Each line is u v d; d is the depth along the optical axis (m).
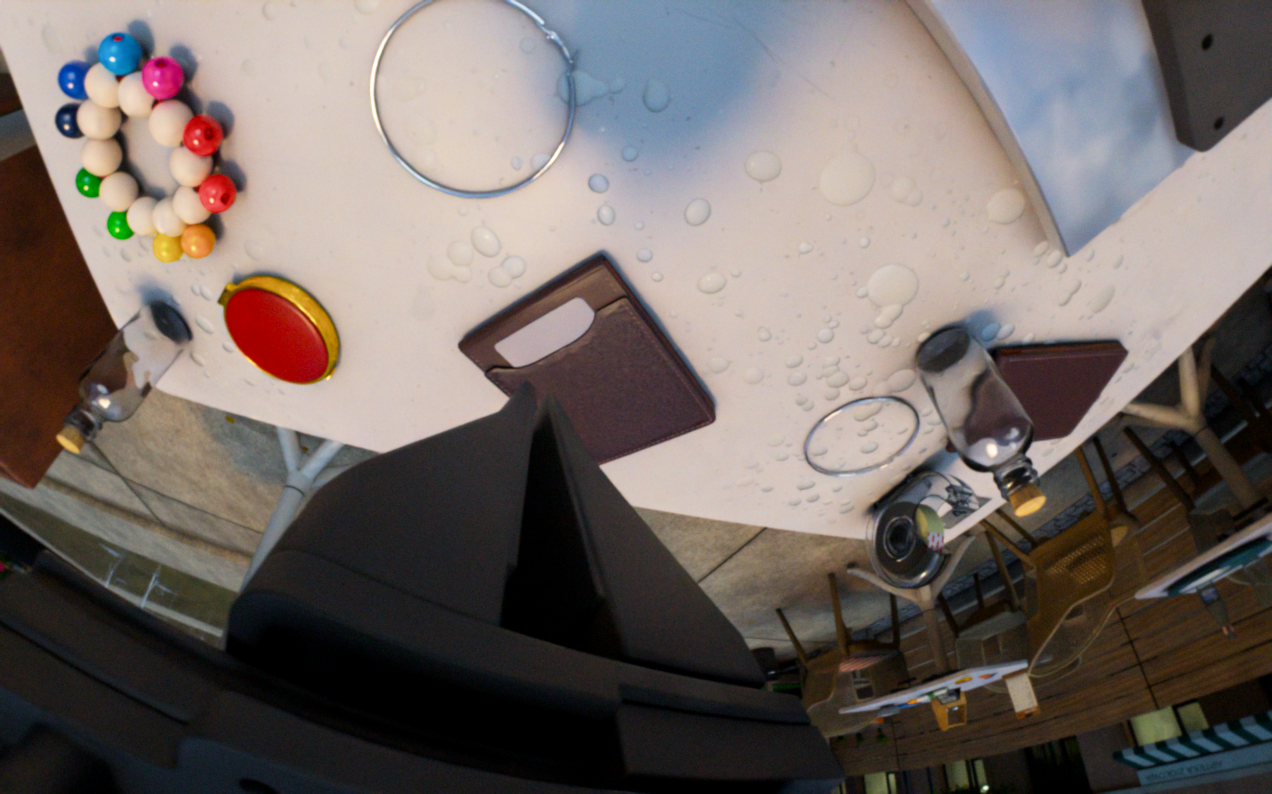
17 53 0.093
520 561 0.074
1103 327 0.202
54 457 0.720
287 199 0.170
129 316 0.213
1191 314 0.185
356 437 0.296
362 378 0.253
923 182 0.160
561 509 0.069
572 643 0.050
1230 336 0.980
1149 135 0.109
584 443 0.274
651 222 0.184
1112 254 0.168
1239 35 0.068
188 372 0.252
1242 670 0.943
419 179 0.166
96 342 0.824
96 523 2.533
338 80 0.136
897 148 0.152
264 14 0.112
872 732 3.009
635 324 0.210
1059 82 0.107
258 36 0.118
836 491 0.328
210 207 0.149
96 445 1.726
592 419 0.258
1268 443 0.810
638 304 0.209
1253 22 0.063
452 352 0.238
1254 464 0.849
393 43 0.129
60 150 0.130
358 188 0.170
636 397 0.244
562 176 0.170
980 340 0.218
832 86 0.138
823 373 0.241
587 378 0.235
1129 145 0.115
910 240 0.181
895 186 0.163
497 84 0.143
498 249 0.193
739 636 0.054
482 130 0.155
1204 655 1.117
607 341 0.217
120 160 0.137
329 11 0.117
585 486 0.072
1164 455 1.537
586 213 0.181
